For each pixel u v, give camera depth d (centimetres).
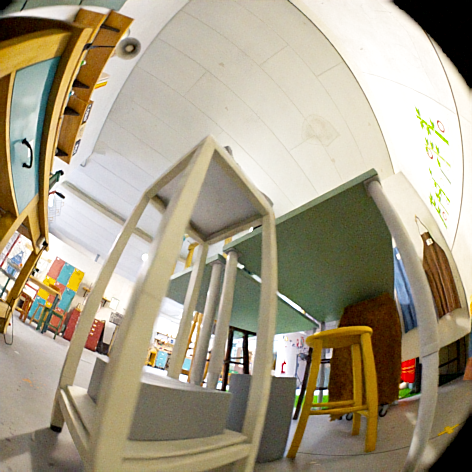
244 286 108.8
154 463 14.1
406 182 123.6
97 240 449.4
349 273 85.9
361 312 91.0
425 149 58.4
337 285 97.6
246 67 128.1
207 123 189.9
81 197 316.6
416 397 45.0
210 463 18.3
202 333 74.5
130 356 18.0
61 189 294.0
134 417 19.4
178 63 133.9
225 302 76.1
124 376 16.6
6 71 9.9
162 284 24.0
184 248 401.3
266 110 162.6
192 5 73.3
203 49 118.2
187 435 23.3
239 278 102.4
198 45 114.7
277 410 42.5
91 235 436.0
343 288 98.9
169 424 22.3
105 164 258.2
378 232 59.4
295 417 87.1
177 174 57.1
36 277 236.3
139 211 62.3
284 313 133.2
